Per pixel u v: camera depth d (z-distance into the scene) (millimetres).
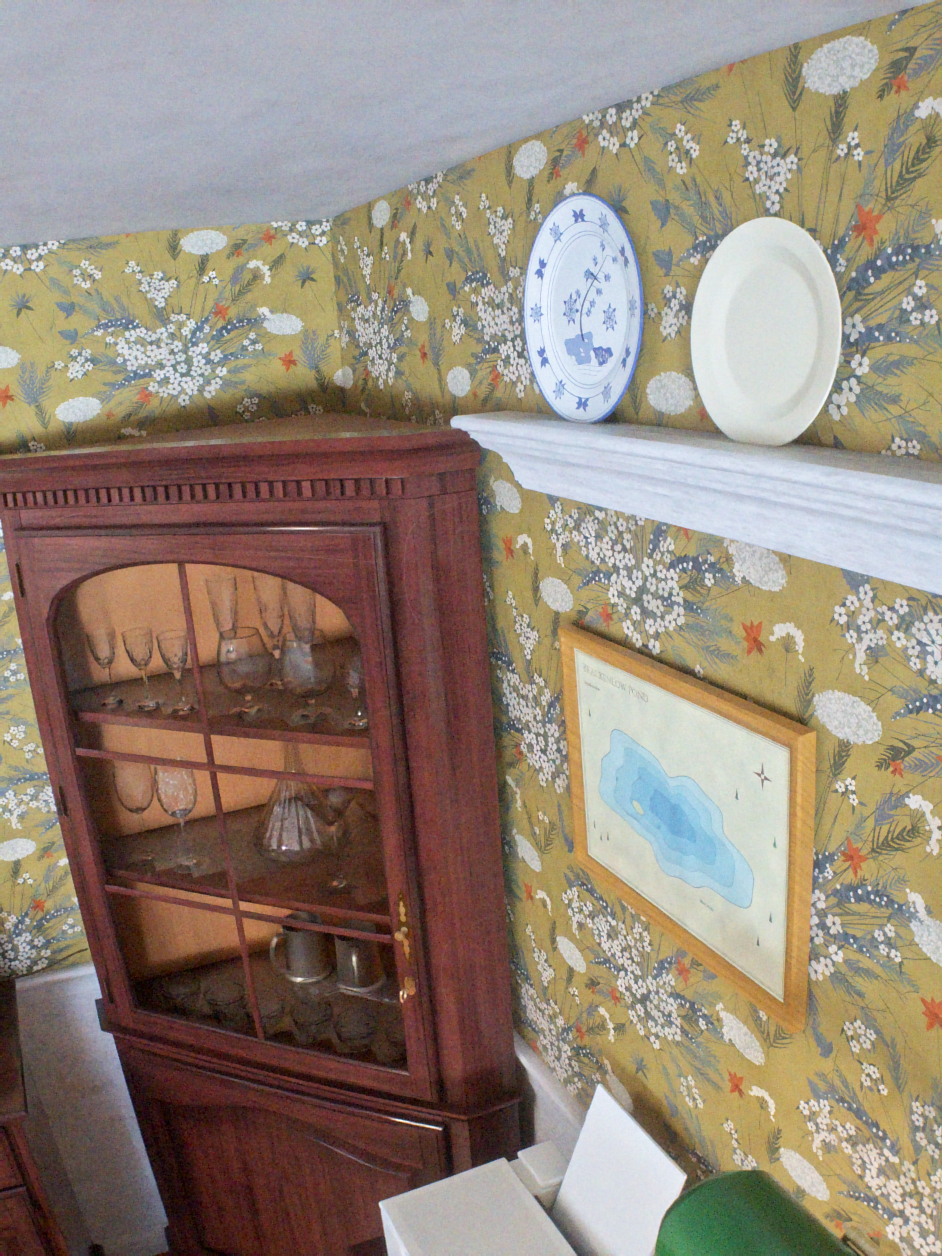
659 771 1214
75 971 2110
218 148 1143
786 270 880
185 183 1365
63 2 576
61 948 2111
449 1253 1341
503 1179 1475
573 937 1558
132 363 1908
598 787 1365
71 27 628
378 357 1874
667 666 1168
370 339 1896
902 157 736
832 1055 1018
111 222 1661
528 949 1730
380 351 1860
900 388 796
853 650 907
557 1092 1682
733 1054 1195
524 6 695
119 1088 2239
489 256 1406
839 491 779
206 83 838
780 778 1002
